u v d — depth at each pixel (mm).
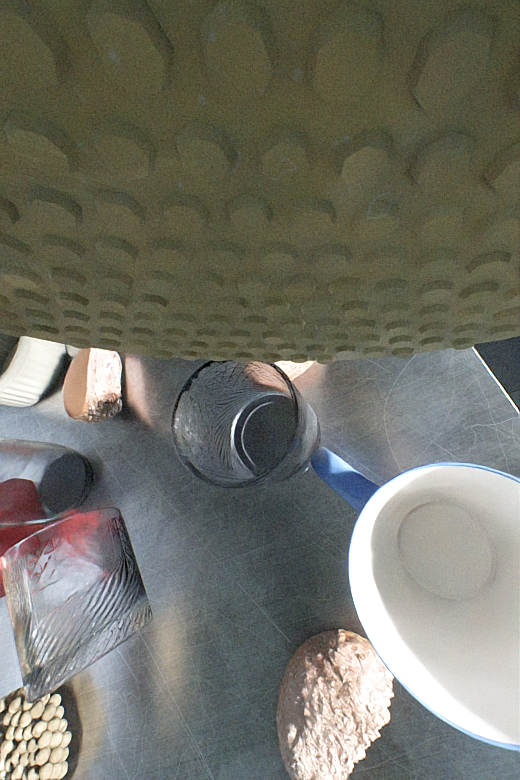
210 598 251
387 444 245
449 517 214
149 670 249
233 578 250
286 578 238
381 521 173
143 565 276
